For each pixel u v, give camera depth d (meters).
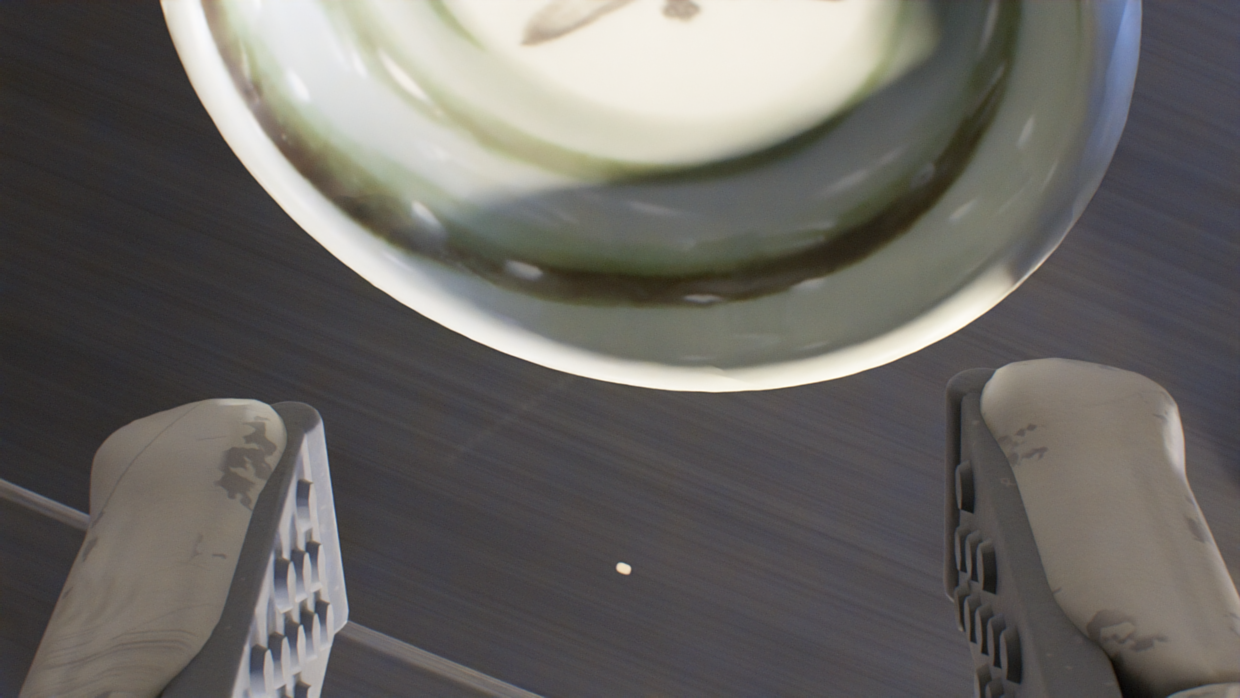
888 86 0.242
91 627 0.124
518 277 0.258
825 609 0.307
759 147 0.251
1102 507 0.127
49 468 0.326
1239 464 0.275
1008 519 0.129
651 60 0.248
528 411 0.297
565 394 0.293
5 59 0.280
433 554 0.318
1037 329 0.269
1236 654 0.117
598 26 0.247
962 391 0.141
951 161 0.241
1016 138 0.234
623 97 0.252
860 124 0.245
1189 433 0.274
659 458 0.297
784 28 0.241
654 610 0.315
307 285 0.292
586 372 0.258
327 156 0.253
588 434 0.297
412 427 0.304
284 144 0.250
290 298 0.294
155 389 0.311
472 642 0.328
